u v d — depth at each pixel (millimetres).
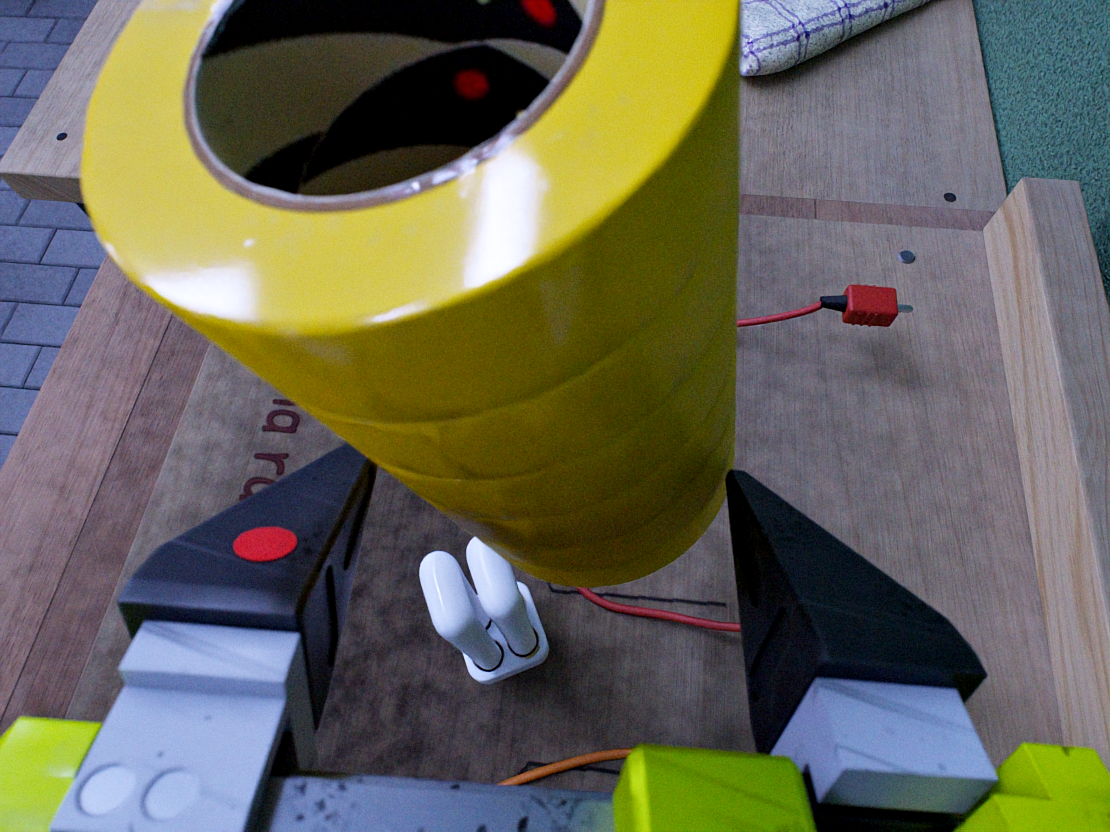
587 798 112
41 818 98
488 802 99
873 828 111
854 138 539
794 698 118
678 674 333
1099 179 415
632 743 321
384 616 350
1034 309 368
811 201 465
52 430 417
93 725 108
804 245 435
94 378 431
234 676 101
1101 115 419
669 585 351
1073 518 321
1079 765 105
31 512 395
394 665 340
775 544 138
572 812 100
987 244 425
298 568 114
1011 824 97
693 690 330
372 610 352
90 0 1997
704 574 352
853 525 359
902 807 107
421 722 329
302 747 117
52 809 99
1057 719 318
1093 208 418
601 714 327
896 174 522
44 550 385
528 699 331
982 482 366
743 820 88
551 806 100
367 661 342
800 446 379
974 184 515
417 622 348
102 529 389
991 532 355
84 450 410
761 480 372
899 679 112
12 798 99
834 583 128
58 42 1929
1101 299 358
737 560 153
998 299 405
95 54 620
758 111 556
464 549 363
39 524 392
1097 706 294
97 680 343
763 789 92
